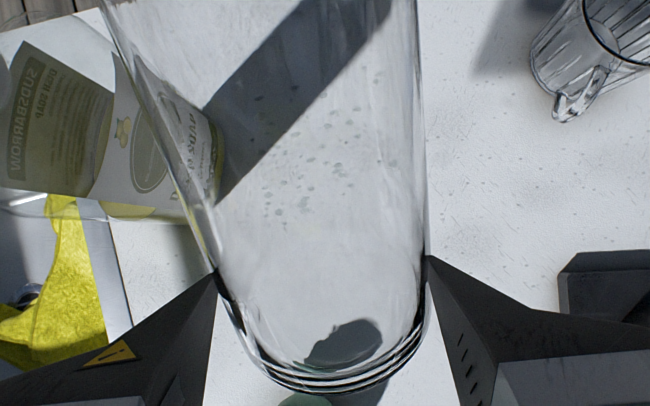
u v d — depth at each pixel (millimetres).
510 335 96
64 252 491
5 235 511
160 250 350
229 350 344
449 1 357
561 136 347
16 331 479
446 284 124
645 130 346
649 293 323
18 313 496
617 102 348
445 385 338
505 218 344
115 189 201
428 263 143
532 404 78
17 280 507
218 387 342
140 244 351
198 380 118
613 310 323
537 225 343
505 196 346
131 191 216
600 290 324
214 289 142
